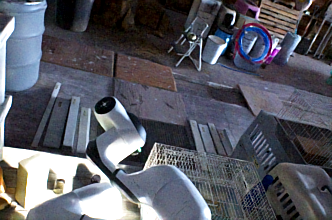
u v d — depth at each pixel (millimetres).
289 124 2245
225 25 5659
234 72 4956
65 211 708
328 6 7017
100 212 777
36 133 2427
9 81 2675
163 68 4153
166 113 3312
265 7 6402
